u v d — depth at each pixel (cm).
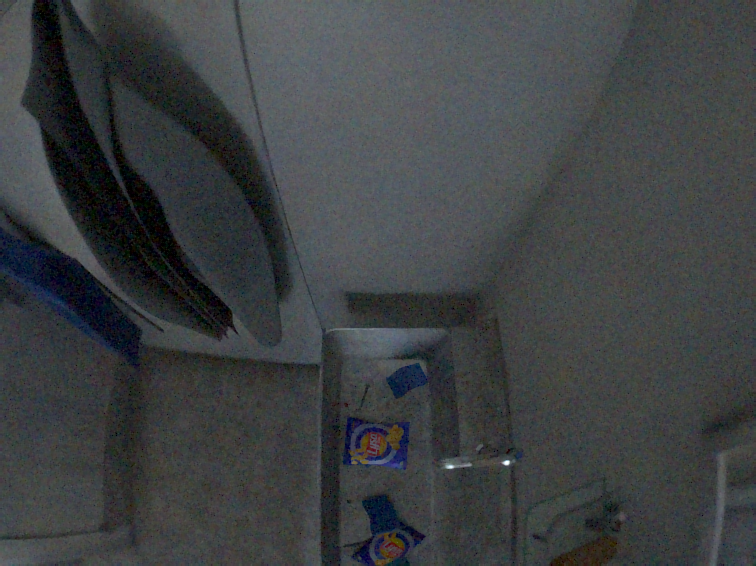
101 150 23.1
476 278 69.4
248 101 30.7
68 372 74.0
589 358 32.8
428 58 27.0
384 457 63.0
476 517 45.8
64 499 46.9
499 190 44.6
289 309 84.1
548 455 38.0
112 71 15.8
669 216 19.6
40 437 48.2
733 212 11.3
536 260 49.1
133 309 87.5
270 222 51.2
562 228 40.7
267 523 98.5
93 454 75.9
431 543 55.4
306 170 41.4
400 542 53.0
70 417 68.8
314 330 99.2
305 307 82.8
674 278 19.2
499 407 57.0
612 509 19.4
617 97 24.0
